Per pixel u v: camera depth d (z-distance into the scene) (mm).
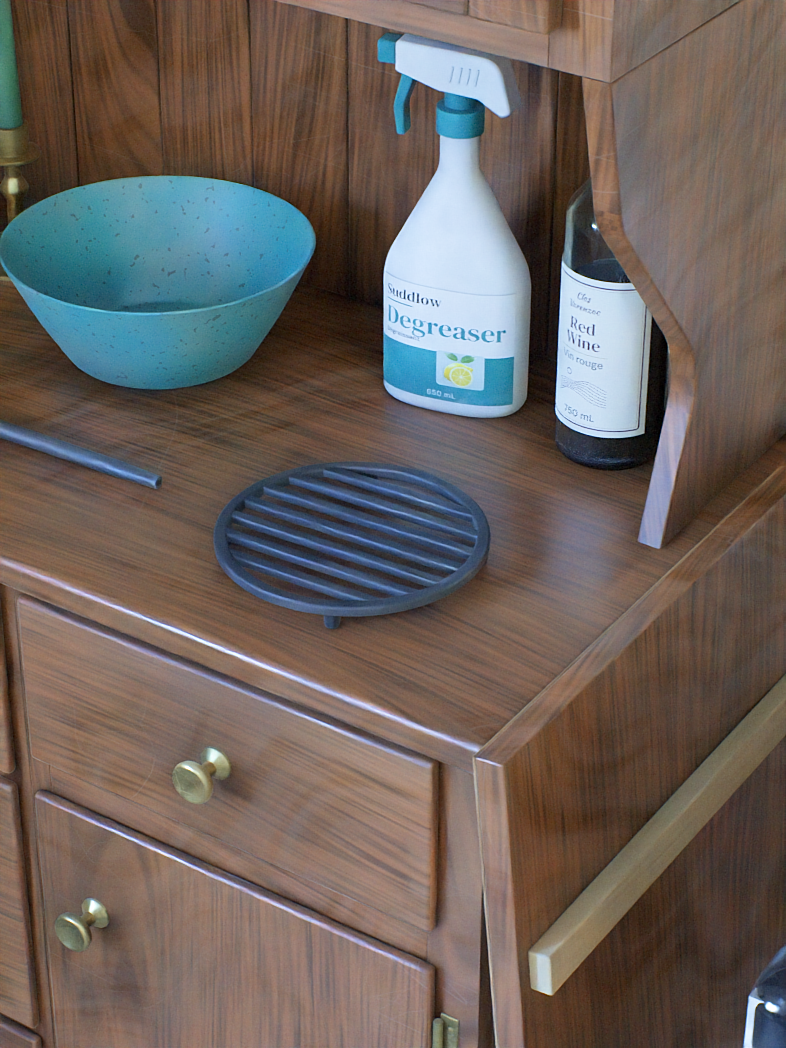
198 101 1970
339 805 1600
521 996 1538
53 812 1775
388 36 1716
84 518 1697
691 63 1483
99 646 1664
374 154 1895
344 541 1674
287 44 1895
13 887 1844
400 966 1637
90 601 1624
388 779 1563
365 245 1940
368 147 1895
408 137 1870
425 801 1553
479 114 1713
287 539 1651
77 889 1800
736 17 1516
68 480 1739
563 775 1523
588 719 1535
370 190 1913
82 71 2026
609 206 1465
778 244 1679
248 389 1849
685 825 1649
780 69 1595
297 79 1905
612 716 1562
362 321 1940
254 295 1766
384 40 1710
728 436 1707
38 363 1881
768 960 1866
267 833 1653
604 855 1594
